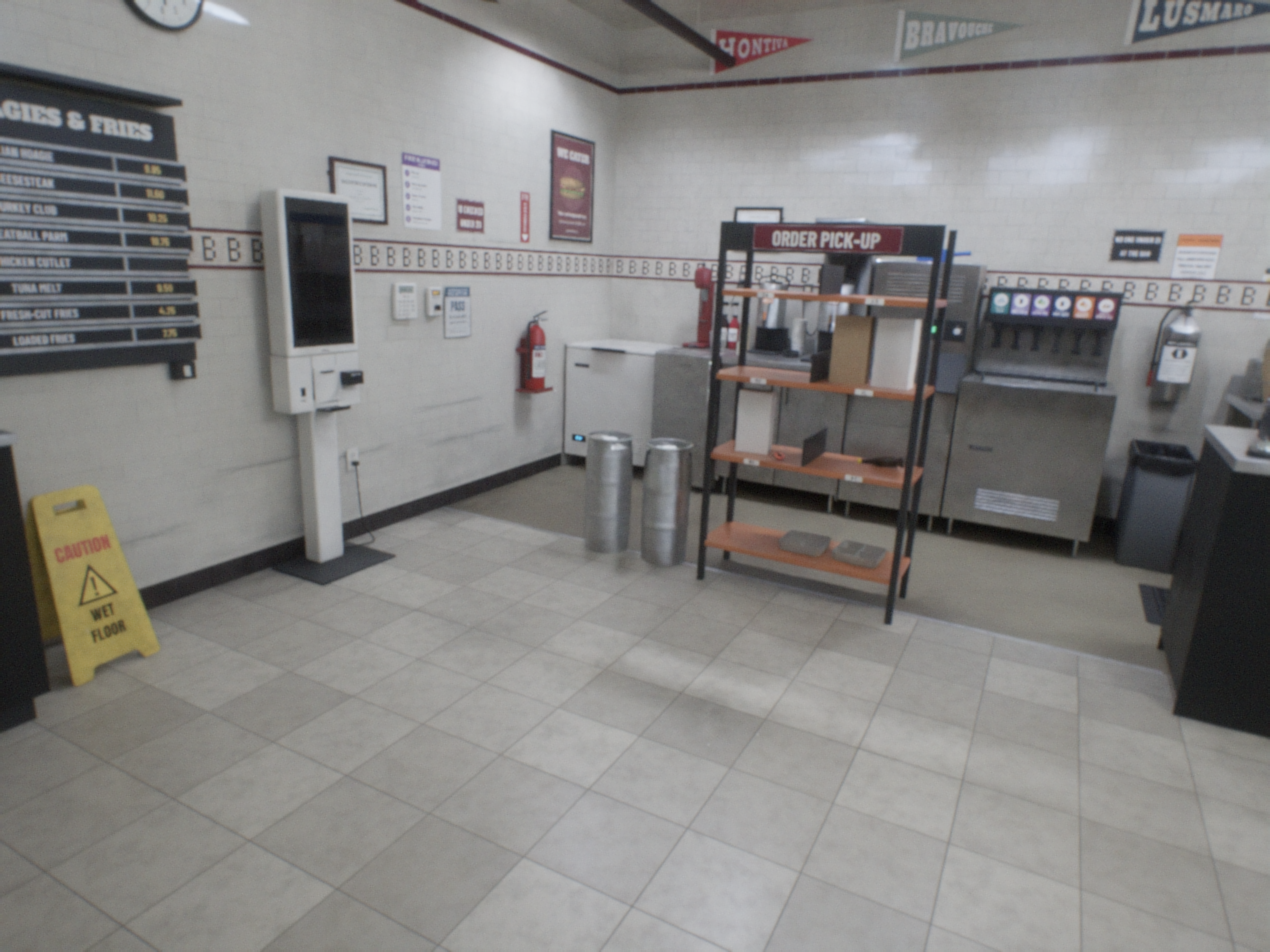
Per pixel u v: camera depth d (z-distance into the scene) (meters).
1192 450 4.437
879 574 3.362
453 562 3.814
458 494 4.753
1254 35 3.960
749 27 5.099
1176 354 4.229
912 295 4.606
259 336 3.418
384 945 1.683
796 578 3.812
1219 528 2.566
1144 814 2.215
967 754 2.458
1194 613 2.690
